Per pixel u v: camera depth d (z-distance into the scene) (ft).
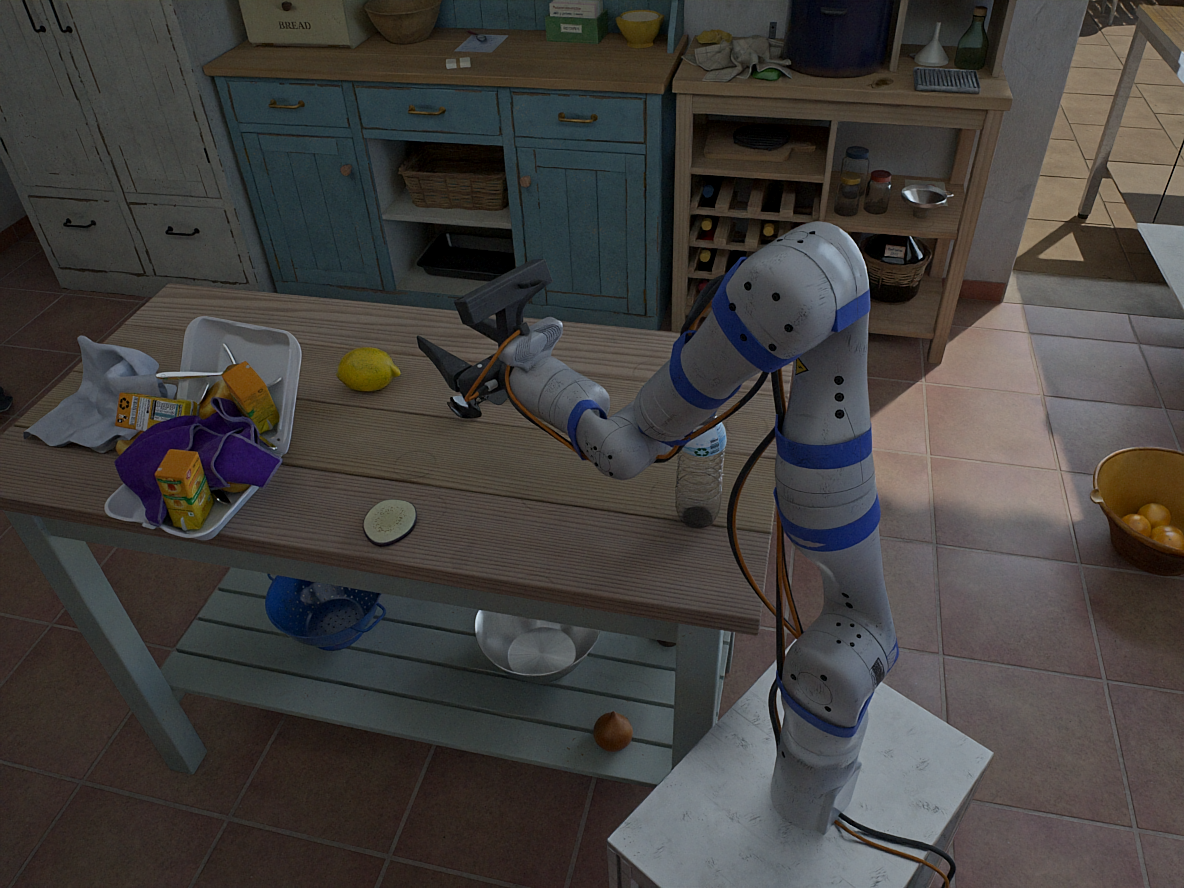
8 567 7.918
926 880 4.475
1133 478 7.744
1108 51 17.387
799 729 3.265
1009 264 10.300
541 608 4.179
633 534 4.083
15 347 10.654
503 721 5.716
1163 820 5.813
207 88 9.479
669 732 5.615
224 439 4.216
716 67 8.510
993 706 6.520
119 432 4.736
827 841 3.596
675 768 3.866
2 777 6.348
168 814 6.106
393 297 10.766
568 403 3.378
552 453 4.523
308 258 10.700
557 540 4.072
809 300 2.289
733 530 3.163
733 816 3.692
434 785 6.215
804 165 8.967
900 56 8.734
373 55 9.327
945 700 6.579
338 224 10.289
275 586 6.161
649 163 8.945
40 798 6.217
